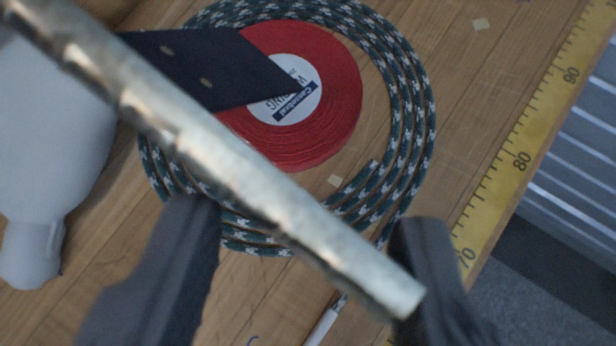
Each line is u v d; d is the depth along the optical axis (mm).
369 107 364
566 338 1136
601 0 389
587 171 862
